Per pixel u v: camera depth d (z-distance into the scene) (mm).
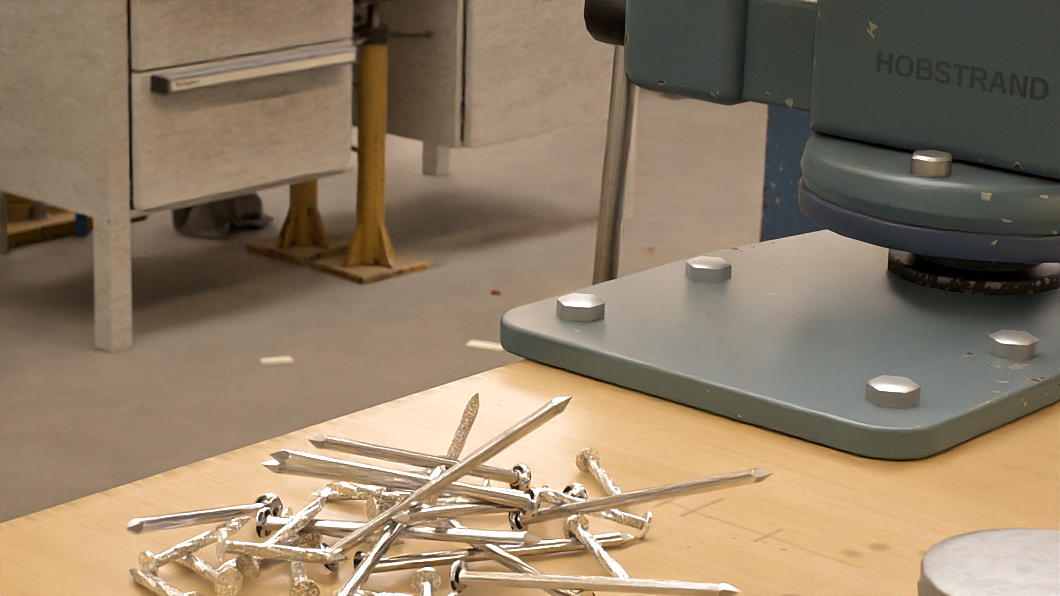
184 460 3298
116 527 757
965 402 861
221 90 3765
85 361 3694
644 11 1074
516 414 871
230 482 797
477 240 4439
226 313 3955
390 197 4725
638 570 737
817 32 1009
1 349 3738
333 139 3969
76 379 3611
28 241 4321
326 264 4208
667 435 854
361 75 4126
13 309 3939
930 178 957
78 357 3712
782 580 733
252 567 718
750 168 5056
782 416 856
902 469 829
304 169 3933
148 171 3688
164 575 722
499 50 4227
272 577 723
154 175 3699
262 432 3415
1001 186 949
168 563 731
